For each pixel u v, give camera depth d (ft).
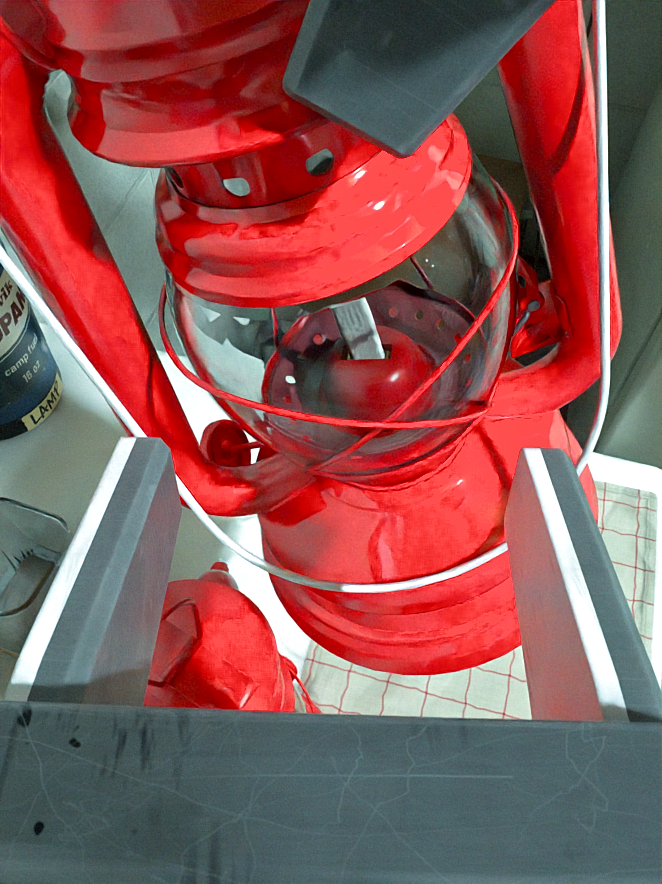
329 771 0.230
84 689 0.298
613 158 4.976
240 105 0.339
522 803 0.223
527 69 0.441
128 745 0.236
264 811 0.221
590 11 4.278
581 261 0.565
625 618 0.323
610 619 0.322
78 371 1.974
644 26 4.260
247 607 0.858
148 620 0.394
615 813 0.221
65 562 0.347
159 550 0.415
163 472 0.419
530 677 0.396
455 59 0.294
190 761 0.232
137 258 3.270
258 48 0.321
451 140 0.451
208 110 0.342
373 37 0.291
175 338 3.936
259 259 0.421
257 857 0.211
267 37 0.319
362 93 0.310
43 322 2.657
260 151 0.387
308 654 1.551
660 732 0.240
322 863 0.210
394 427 0.482
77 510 1.737
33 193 0.429
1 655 1.540
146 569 0.388
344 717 0.244
